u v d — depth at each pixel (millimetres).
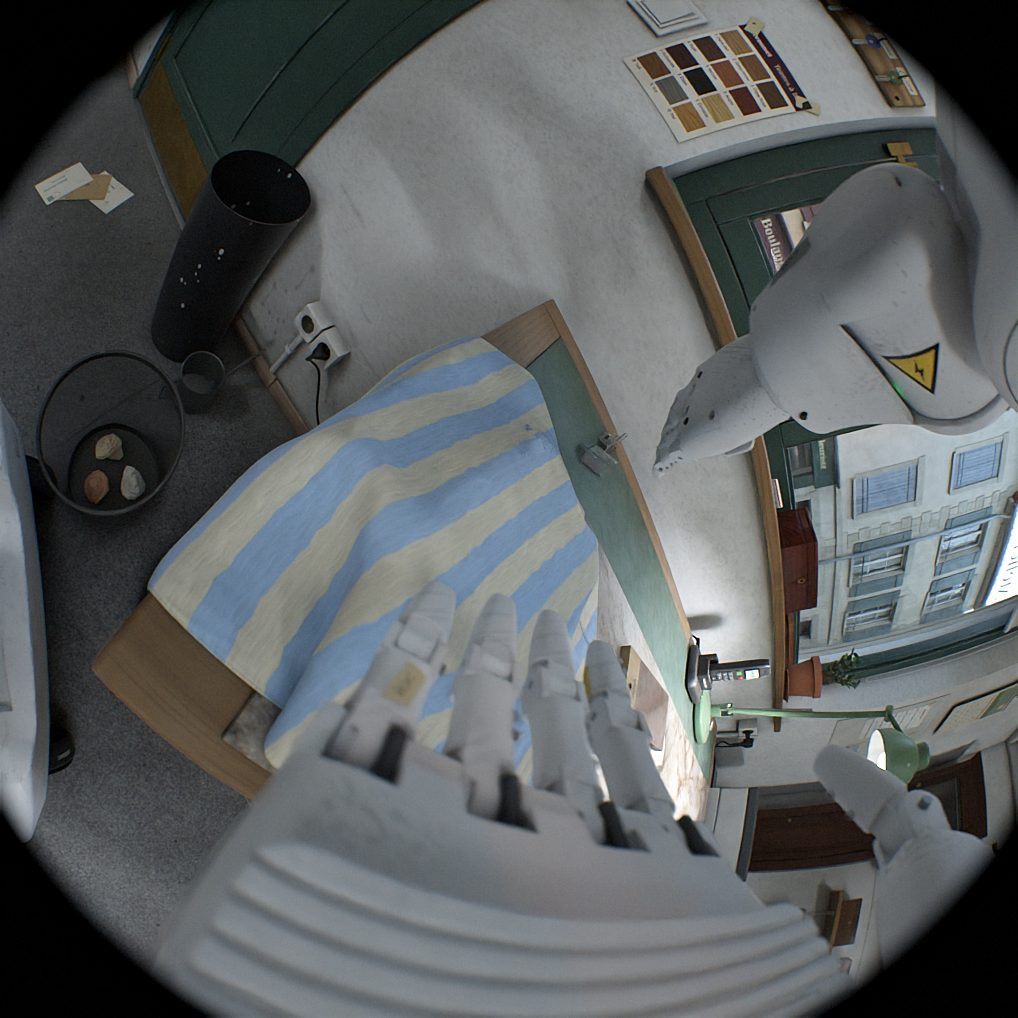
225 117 414
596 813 54
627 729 87
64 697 316
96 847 218
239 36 255
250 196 480
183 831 407
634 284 477
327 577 161
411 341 656
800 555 609
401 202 497
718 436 206
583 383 504
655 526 710
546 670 100
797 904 806
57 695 304
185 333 570
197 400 634
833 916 575
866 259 70
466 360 282
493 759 59
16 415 302
